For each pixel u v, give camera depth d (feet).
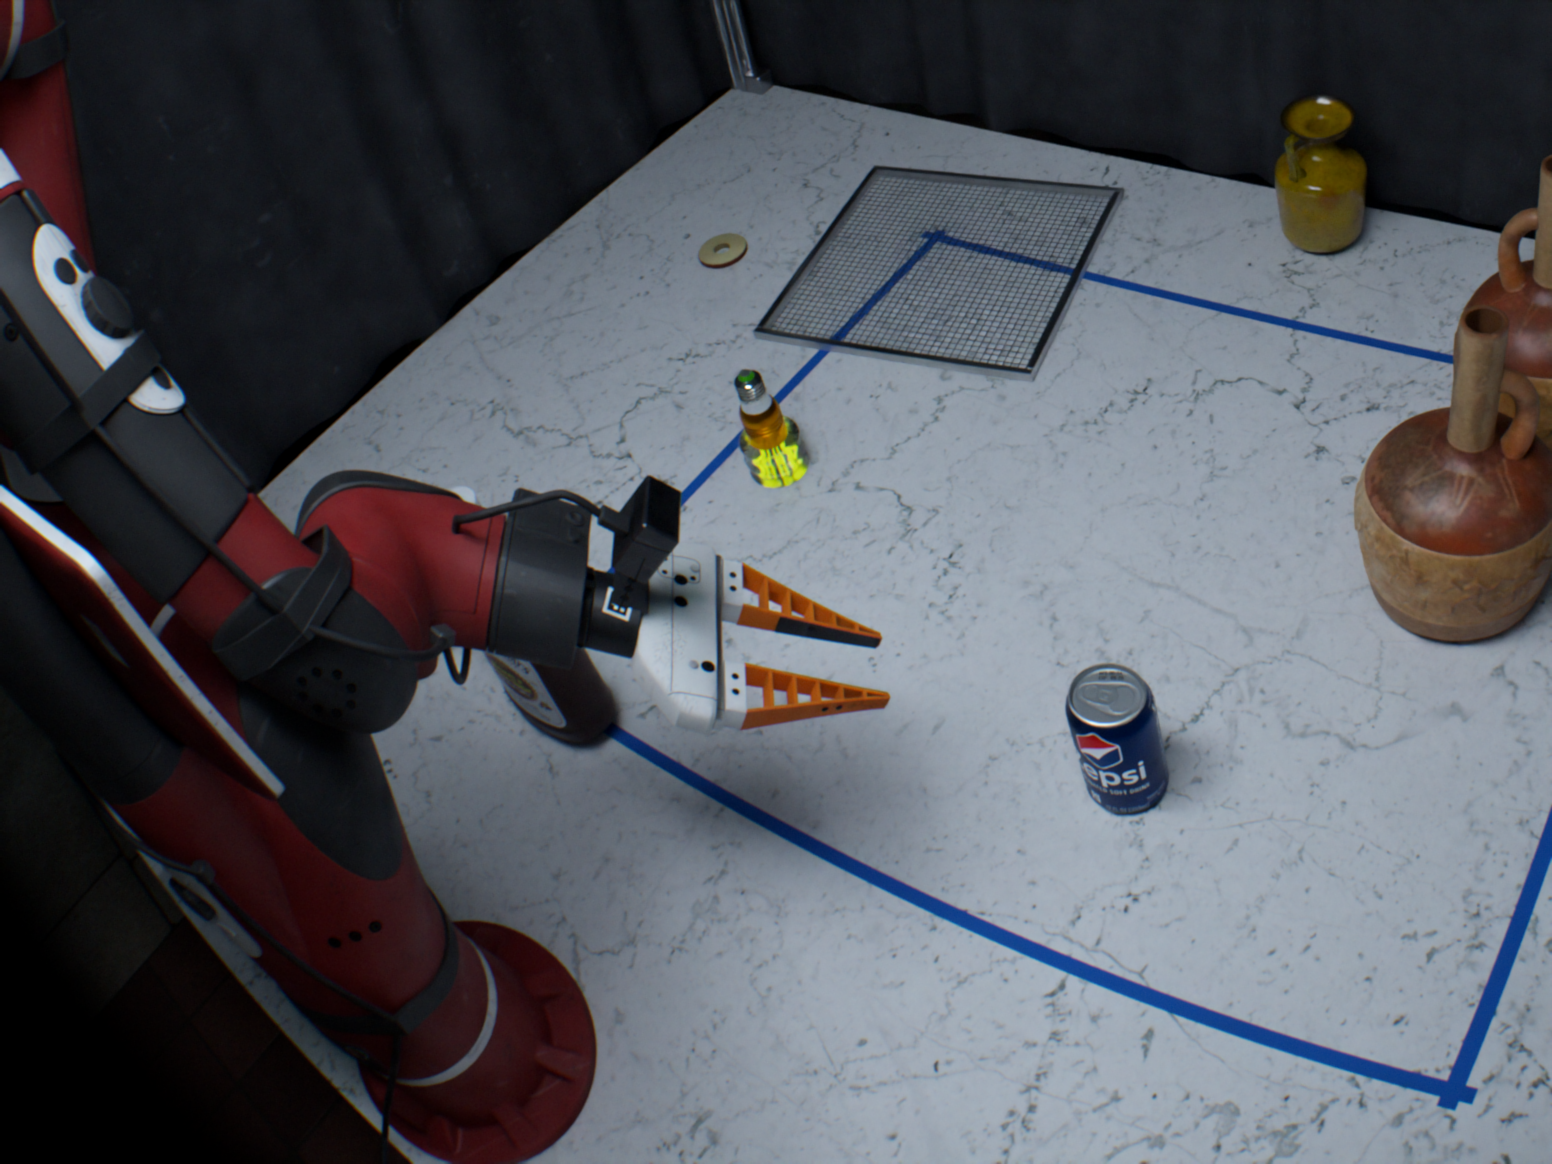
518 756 2.796
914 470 3.749
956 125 5.390
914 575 3.404
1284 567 3.397
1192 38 4.737
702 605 2.272
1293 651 3.157
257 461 3.559
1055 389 4.035
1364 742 2.906
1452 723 2.933
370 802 1.690
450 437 3.831
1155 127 5.079
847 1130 2.026
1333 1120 2.069
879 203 4.917
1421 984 2.337
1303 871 2.609
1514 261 3.481
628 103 5.185
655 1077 2.074
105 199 2.922
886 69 5.487
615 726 2.916
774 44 5.663
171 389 1.432
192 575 1.364
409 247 4.170
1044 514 3.593
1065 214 4.805
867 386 4.067
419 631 1.742
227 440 3.415
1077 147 6.112
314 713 1.506
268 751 1.573
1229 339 4.201
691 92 5.557
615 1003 2.224
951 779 2.843
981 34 5.110
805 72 5.719
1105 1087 2.152
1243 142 4.926
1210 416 3.908
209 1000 3.628
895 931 2.473
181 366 3.231
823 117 5.502
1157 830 2.720
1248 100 4.830
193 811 1.370
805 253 4.682
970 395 4.023
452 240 4.415
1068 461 3.769
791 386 4.069
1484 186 4.562
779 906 2.508
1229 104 4.836
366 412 3.917
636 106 5.254
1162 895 2.569
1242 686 3.071
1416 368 4.036
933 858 2.648
